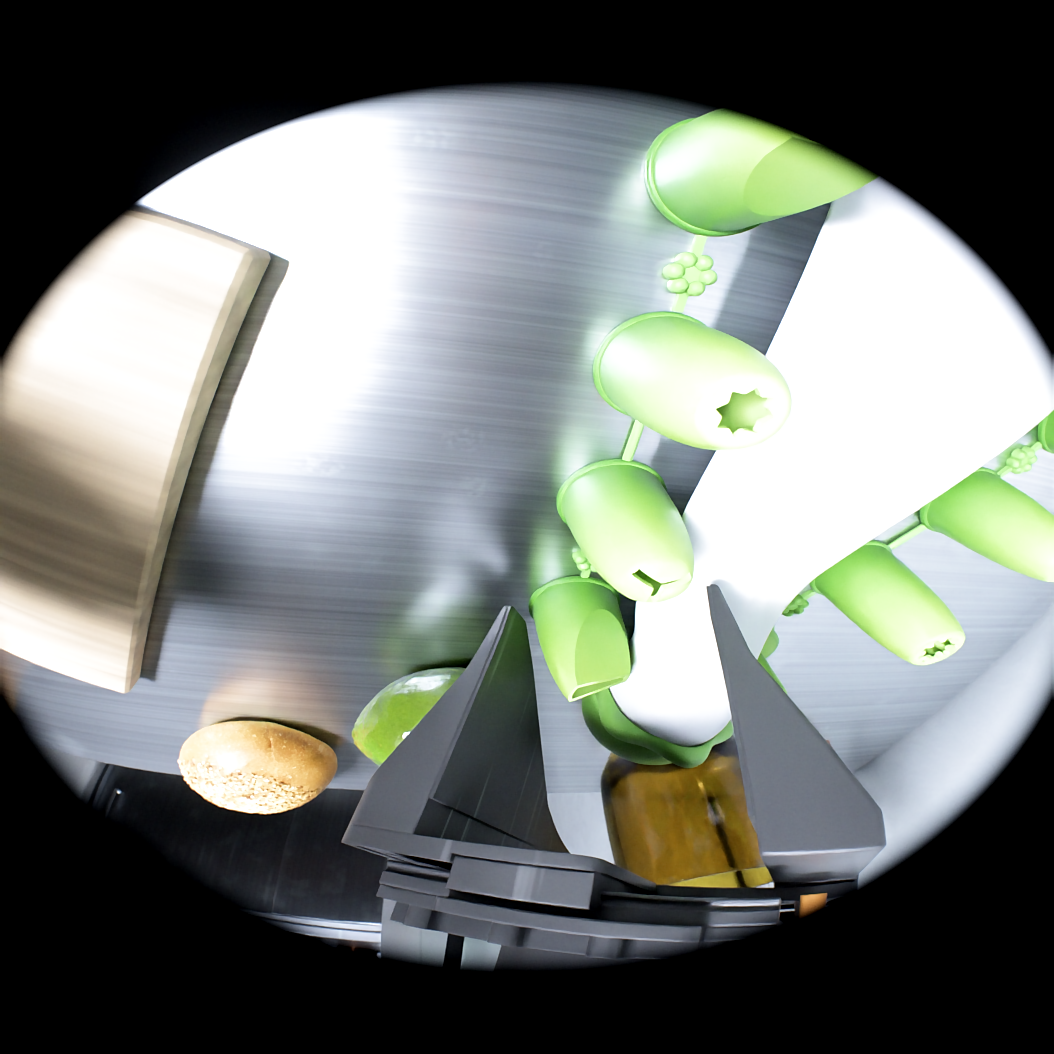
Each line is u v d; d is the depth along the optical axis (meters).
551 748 0.239
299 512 0.138
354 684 0.194
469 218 0.093
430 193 0.090
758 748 0.086
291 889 1.095
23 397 0.097
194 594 0.157
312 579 0.155
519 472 0.134
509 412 0.123
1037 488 0.150
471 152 0.085
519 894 0.078
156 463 0.112
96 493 0.116
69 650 0.156
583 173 0.089
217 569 0.150
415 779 0.107
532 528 0.147
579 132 0.083
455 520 0.144
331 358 0.111
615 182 0.090
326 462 0.129
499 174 0.088
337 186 0.087
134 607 0.143
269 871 1.148
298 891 1.094
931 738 0.262
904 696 0.237
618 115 0.080
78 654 0.158
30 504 0.116
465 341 0.111
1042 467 0.144
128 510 0.120
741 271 0.103
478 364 0.114
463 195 0.090
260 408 0.117
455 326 0.108
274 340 0.107
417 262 0.099
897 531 0.158
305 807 1.339
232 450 0.124
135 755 0.234
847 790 0.073
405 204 0.091
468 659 0.187
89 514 0.120
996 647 0.216
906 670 0.219
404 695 0.161
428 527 0.145
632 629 0.181
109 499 0.117
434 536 0.147
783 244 0.099
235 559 0.148
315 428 0.122
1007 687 0.221
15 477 0.110
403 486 0.135
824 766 0.078
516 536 0.149
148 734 0.218
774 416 0.077
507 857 0.084
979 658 0.221
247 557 0.148
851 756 0.284
